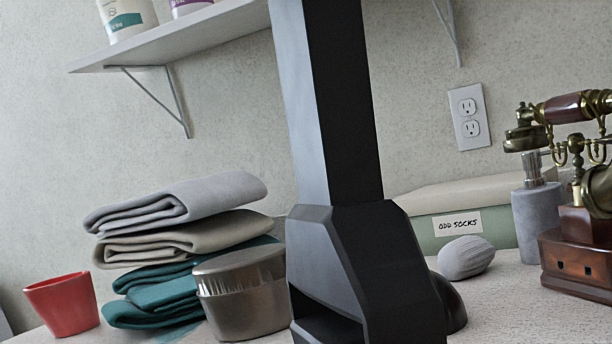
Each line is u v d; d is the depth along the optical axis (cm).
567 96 59.9
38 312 101.3
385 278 19.0
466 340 61.1
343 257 19.0
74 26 144.9
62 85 154.0
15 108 164.8
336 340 22.9
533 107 64.3
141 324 90.6
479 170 115.9
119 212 116.5
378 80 117.6
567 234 66.3
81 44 146.2
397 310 18.7
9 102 164.9
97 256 123.9
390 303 18.6
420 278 19.4
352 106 19.8
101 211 117.0
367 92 20.0
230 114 135.4
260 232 122.9
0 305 195.5
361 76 19.8
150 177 153.2
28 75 157.9
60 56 150.5
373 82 118.2
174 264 115.2
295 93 21.0
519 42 104.1
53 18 146.8
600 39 98.7
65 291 100.2
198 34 115.7
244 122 134.7
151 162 151.1
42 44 151.6
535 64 104.4
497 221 95.2
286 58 21.1
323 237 19.8
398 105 117.8
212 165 143.2
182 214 110.3
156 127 146.1
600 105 55.9
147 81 141.9
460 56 108.6
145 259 117.9
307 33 18.7
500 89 108.5
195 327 90.3
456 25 107.5
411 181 122.8
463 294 77.1
